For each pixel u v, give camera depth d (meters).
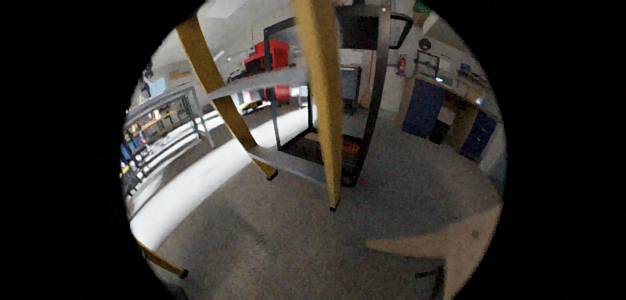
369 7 0.138
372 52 1.355
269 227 0.495
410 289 0.218
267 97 2.485
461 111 0.957
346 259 0.382
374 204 0.592
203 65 0.185
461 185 0.608
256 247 0.410
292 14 1.332
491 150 0.526
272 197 0.637
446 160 0.939
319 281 0.315
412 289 0.214
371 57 1.426
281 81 0.130
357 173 0.538
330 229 0.496
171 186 0.606
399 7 0.570
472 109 0.687
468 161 0.936
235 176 0.761
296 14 0.058
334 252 0.410
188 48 0.115
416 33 0.769
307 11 0.054
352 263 0.366
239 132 0.422
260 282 0.293
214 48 2.257
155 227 0.293
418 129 1.333
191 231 0.388
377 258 0.367
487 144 0.613
